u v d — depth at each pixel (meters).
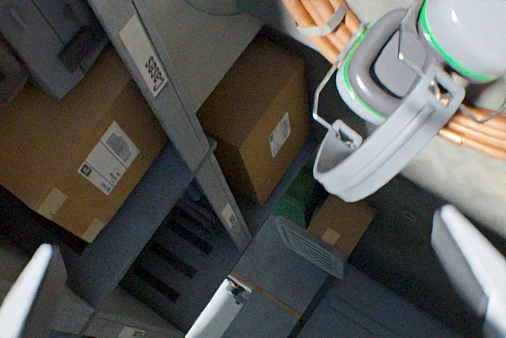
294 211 2.305
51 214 0.746
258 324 2.304
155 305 1.645
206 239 1.690
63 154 0.714
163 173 0.989
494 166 1.182
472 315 0.111
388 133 0.360
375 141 0.366
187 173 0.984
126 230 0.965
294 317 2.297
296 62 1.304
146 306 1.622
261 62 1.316
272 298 2.326
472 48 0.342
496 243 1.541
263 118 1.284
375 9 0.560
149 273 1.675
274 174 1.600
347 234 1.927
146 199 0.978
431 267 2.161
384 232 2.147
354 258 2.875
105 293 0.935
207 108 1.295
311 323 2.991
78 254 0.960
